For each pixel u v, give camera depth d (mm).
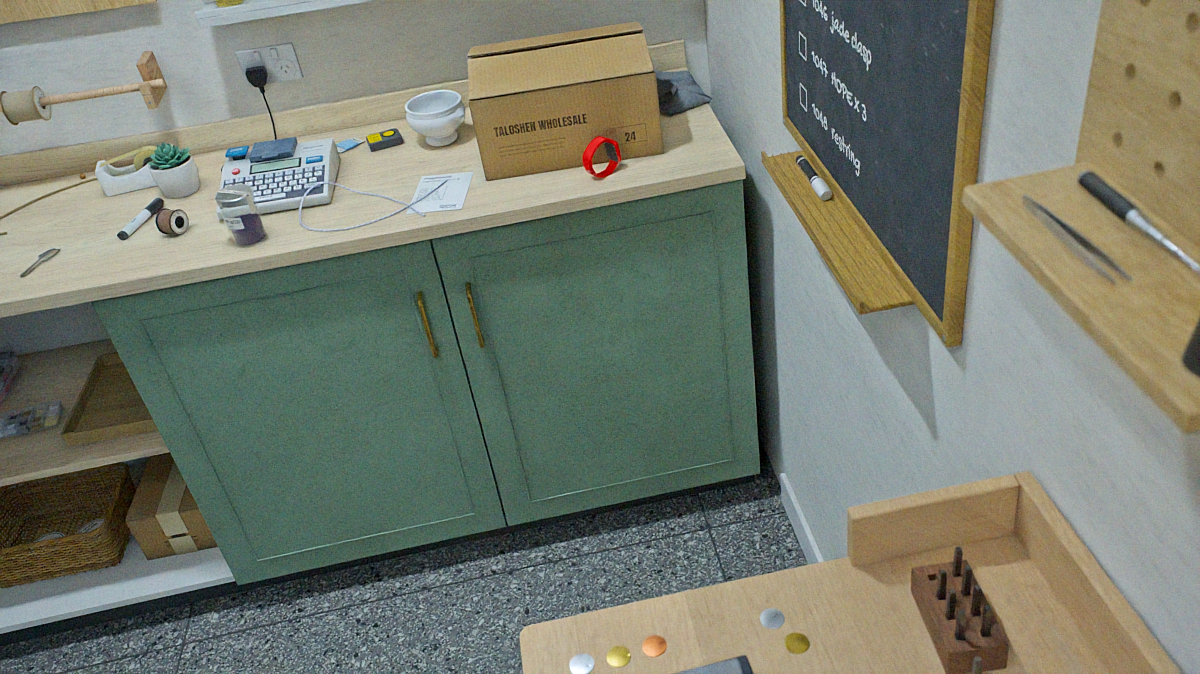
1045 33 904
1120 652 949
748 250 2316
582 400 2198
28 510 2540
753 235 2232
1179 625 887
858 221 1440
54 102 2082
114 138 2226
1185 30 676
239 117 2247
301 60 2200
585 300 2056
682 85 2200
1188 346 604
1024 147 976
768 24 1781
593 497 2364
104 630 2409
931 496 1079
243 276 1904
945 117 1100
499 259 1970
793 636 1049
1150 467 876
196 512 2351
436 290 1986
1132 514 920
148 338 1942
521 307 2040
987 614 967
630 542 2413
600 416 2232
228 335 1969
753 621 1071
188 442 2093
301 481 2197
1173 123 704
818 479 2083
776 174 1576
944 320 1200
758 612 1079
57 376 2379
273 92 2228
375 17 2174
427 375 2096
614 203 1923
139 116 2214
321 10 2150
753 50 1918
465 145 2141
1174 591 882
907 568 1102
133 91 2094
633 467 2332
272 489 2196
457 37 2224
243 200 1849
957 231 1118
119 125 2218
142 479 2448
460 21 2206
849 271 1359
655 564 2351
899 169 1260
